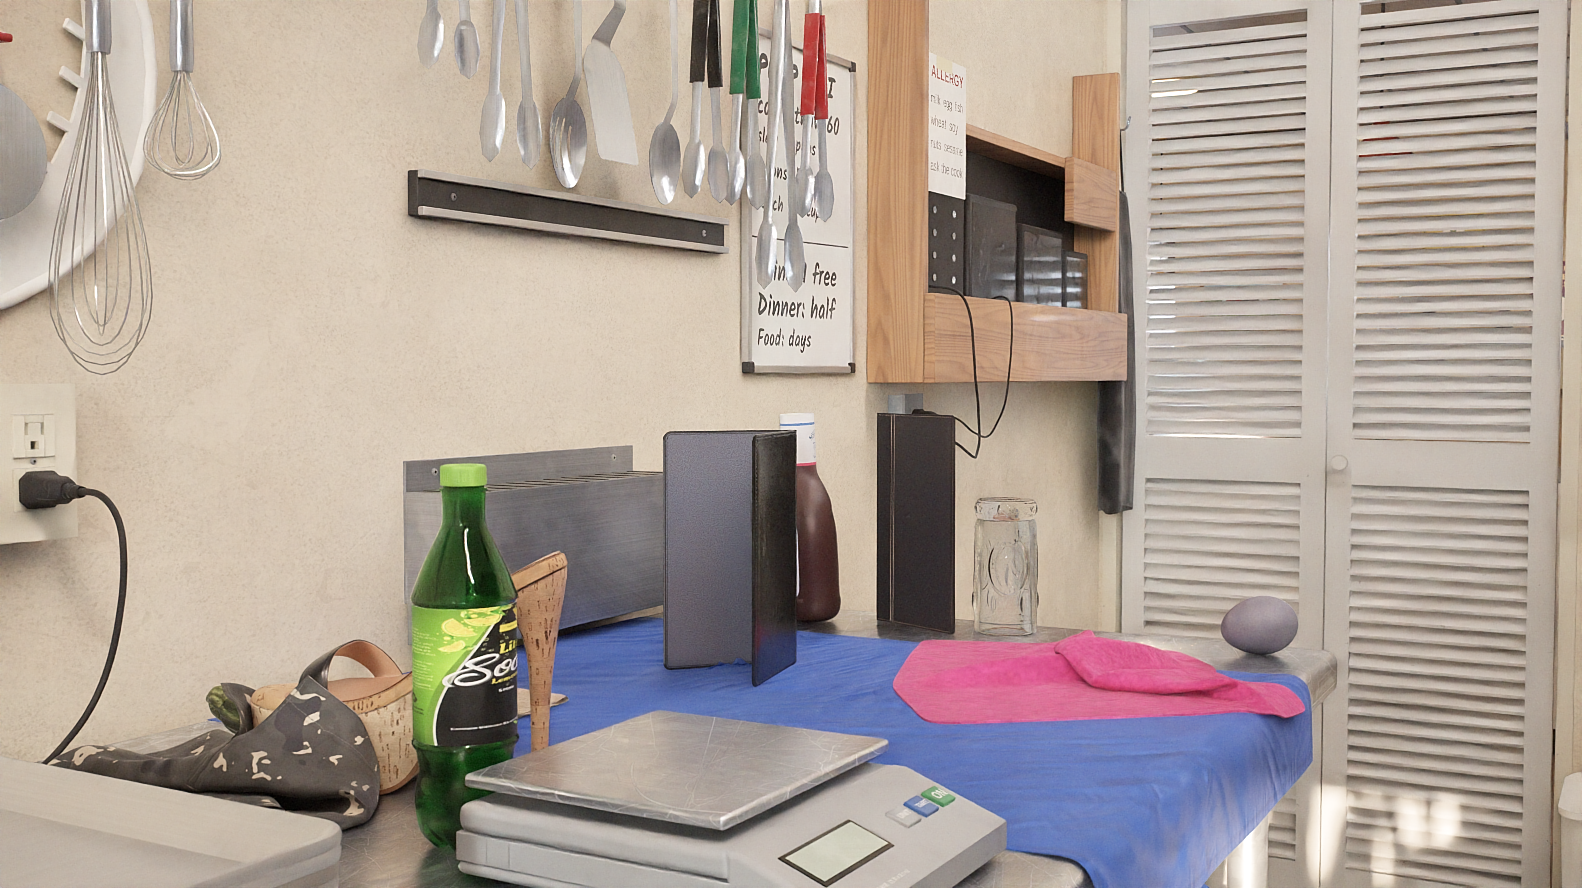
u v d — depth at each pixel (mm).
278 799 1024
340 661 1437
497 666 915
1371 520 3117
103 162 1124
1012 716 1272
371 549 1468
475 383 1592
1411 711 3092
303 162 1385
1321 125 3124
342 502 1435
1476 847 3039
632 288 1830
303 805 1005
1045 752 1161
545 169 1683
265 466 1355
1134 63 3307
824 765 881
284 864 664
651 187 1859
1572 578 2911
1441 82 3013
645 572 1734
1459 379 3034
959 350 2392
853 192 2292
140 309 1240
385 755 1041
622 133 1712
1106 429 3189
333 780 983
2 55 1133
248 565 1341
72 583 1192
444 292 1548
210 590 1306
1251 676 1451
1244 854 1564
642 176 1843
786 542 1472
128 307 1132
